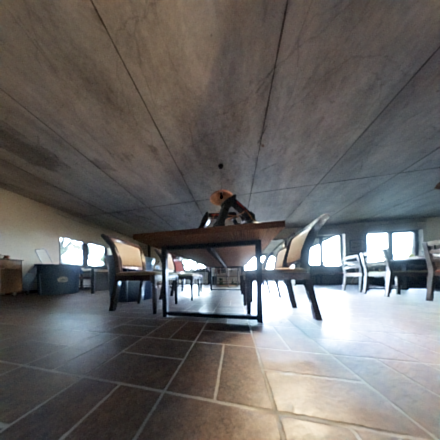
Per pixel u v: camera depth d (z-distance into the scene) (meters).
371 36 0.971
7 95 1.259
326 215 0.815
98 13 0.875
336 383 0.354
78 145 1.737
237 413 0.279
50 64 1.081
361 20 0.909
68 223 3.526
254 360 0.455
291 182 2.463
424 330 0.687
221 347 0.543
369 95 1.288
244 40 0.981
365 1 0.847
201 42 0.987
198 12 0.876
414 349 0.512
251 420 0.265
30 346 0.568
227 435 0.240
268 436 0.238
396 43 1.001
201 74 1.143
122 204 3.129
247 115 1.436
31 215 2.893
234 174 2.256
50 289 2.422
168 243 0.896
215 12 0.876
